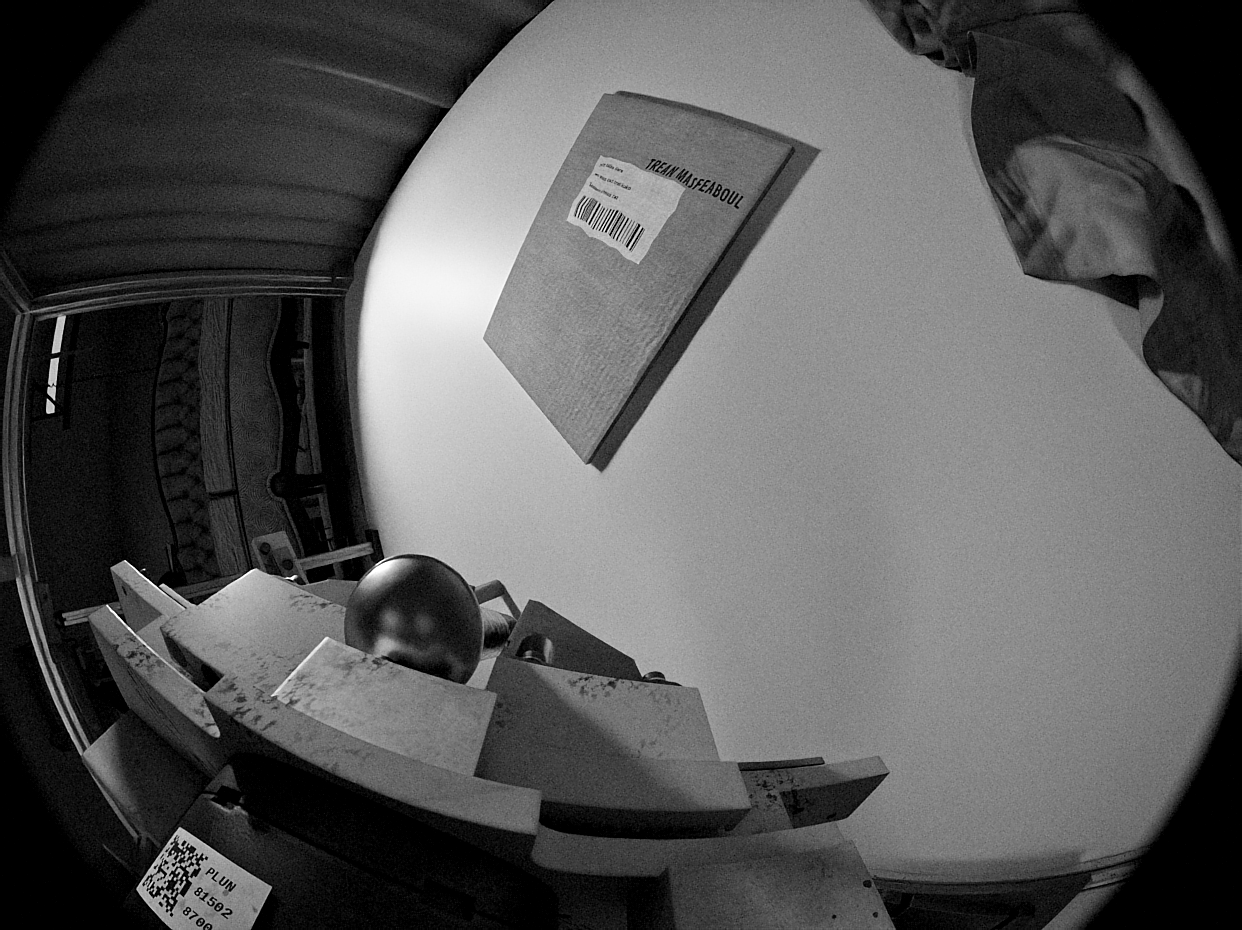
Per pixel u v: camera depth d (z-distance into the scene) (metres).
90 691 0.501
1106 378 0.065
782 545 0.171
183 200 0.238
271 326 0.842
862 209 0.122
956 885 0.082
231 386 0.750
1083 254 0.057
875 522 0.142
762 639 0.182
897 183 0.108
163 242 0.278
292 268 0.513
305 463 3.448
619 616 0.246
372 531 0.586
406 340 0.414
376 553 0.587
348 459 1.037
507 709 0.057
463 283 0.317
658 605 0.224
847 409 0.144
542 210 0.235
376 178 0.412
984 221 0.088
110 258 0.207
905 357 0.125
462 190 0.308
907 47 0.075
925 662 0.127
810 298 0.146
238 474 0.770
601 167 0.198
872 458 0.140
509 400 0.290
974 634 0.112
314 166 0.334
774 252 0.152
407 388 0.423
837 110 0.113
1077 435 0.078
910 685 0.131
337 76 0.218
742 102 0.140
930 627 0.126
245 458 0.785
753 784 0.057
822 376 0.149
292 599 0.062
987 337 0.100
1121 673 0.053
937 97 0.080
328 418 1.221
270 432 0.846
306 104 0.229
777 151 0.134
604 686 0.068
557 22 0.200
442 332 0.350
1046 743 0.077
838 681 0.156
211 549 1.004
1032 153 0.058
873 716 0.143
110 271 0.225
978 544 0.112
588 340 0.225
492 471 0.318
